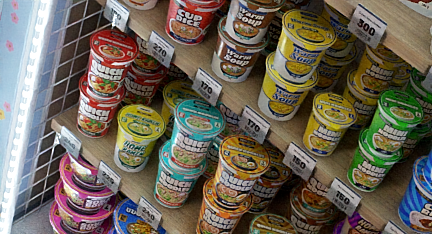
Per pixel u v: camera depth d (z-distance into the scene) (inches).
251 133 65.88
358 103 65.49
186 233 72.61
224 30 65.28
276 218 70.34
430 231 61.74
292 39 61.27
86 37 78.82
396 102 59.71
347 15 57.68
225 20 66.12
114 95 74.37
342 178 63.38
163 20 69.96
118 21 69.95
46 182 85.25
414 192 60.24
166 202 73.56
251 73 68.47
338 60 66.54
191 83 78.34
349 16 57.62
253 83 67.74
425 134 64.59
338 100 63.64
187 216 73.85
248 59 65.69
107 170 74.82
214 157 75.50
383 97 59.71
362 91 65.06
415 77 62.21
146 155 74.42
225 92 66.22
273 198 75.50
